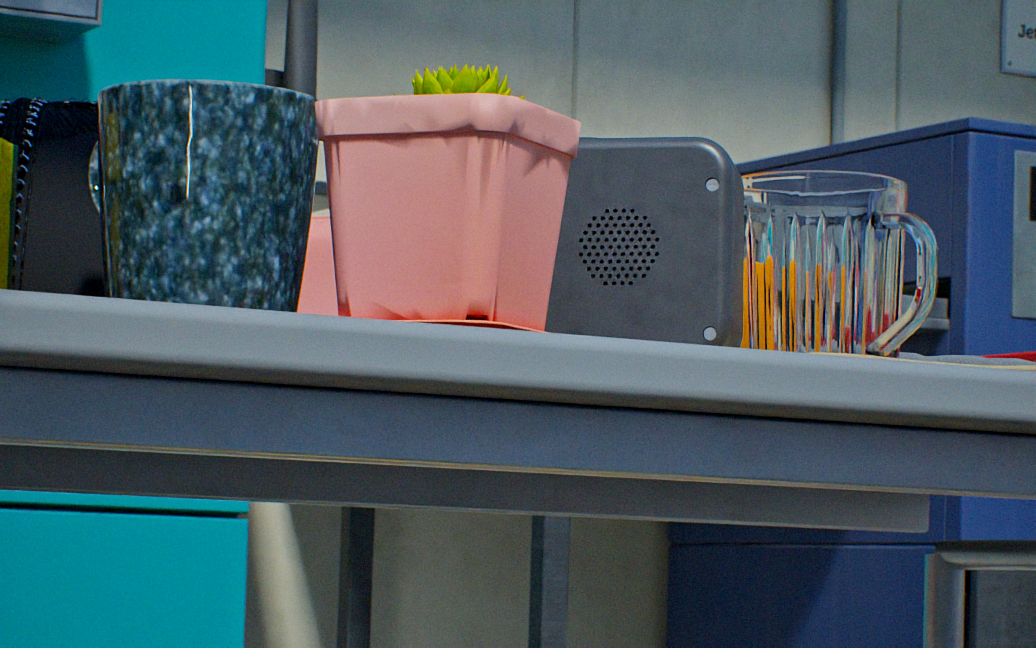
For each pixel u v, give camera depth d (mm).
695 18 3855
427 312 1069
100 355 942
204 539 2991
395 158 1074
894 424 1111
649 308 1205
